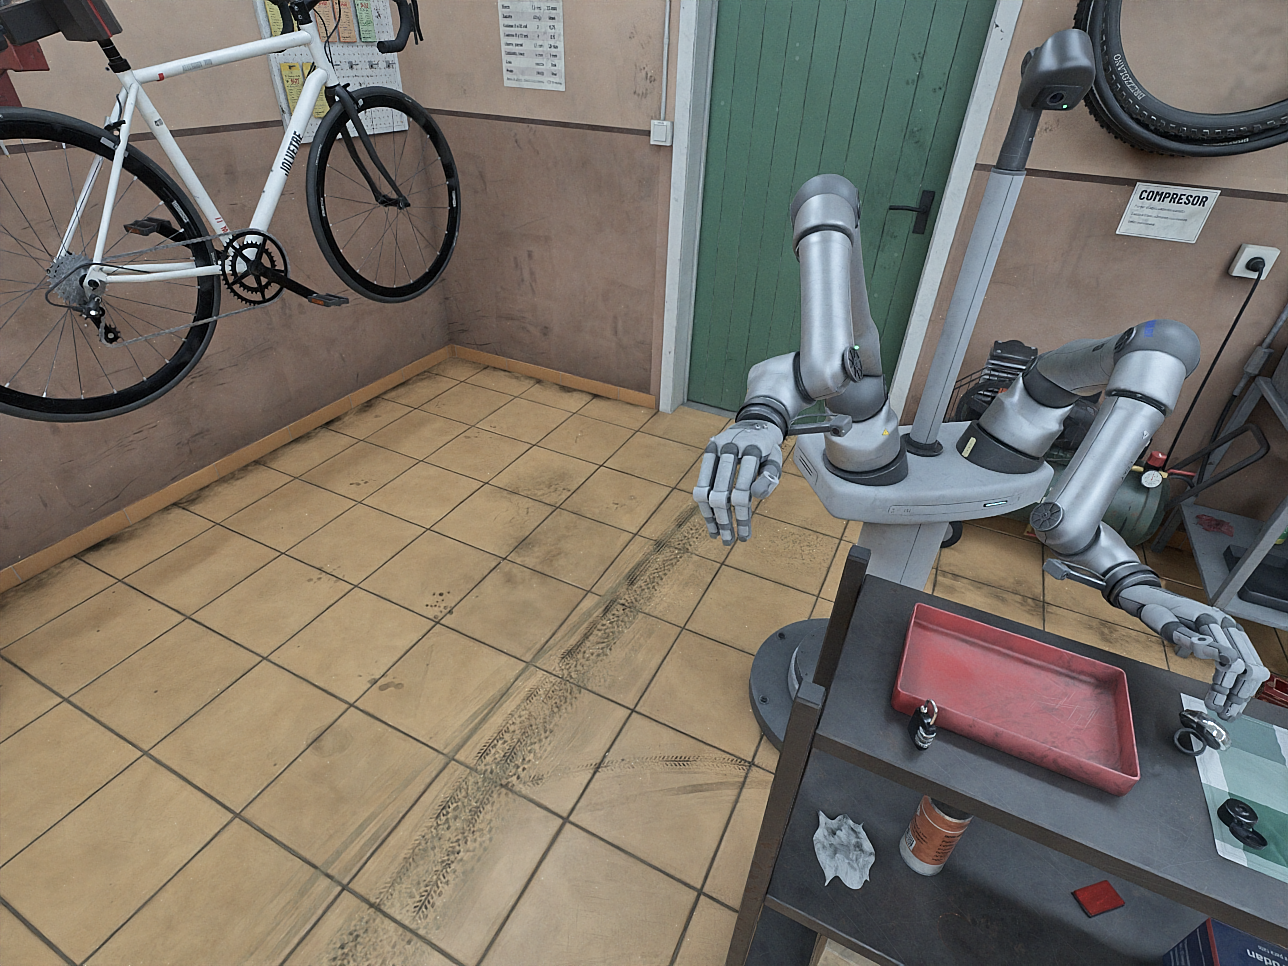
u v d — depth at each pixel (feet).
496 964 4.215
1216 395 7.060
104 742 5.397
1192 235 6.474
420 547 7.537
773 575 7.351
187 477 8.124
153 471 7.760
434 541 7.633
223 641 6.308
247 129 7.625
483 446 9.388
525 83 8.734
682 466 9.137
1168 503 6.710
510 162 9.434
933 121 7.382
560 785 5.226
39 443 6.668
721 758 5.470
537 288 10.336
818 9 7.343
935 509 4.123
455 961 4.227
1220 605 6.141
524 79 8.713
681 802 5.145
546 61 8.462
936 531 4.510
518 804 5.087
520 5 8.253
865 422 3.963
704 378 10.401
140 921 4.345
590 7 7.906
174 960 4.173
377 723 5.631
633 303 9.699
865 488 4.078
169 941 4.258
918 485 4.119
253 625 6.486
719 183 8.776
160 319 7.361
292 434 9.316
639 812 5.068
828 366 2.549
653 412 10.404
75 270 4.647
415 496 8.343
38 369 6.488
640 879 4.668
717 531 2.315
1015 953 2.984
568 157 8.999
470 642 6.403
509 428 9.835
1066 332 7.392
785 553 7.672
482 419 10.044
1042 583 7.406
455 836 4.870
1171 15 5.798
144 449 7.599
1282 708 2.552
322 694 5.853
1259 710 2.541
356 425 9.751
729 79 8.091
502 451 9.296
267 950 4.235
